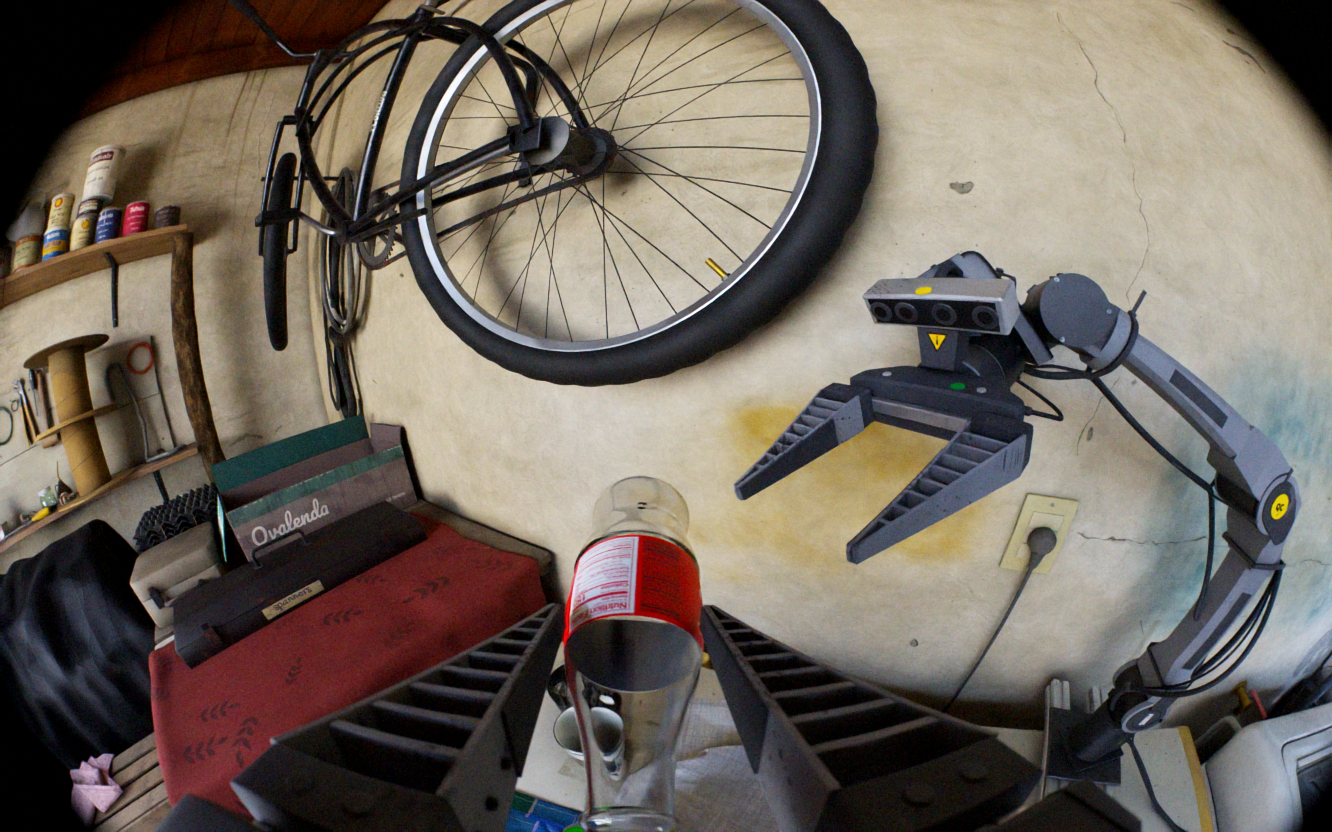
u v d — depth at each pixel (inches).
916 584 18.90
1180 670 6.35
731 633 4.24
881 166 12.49
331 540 24.35
